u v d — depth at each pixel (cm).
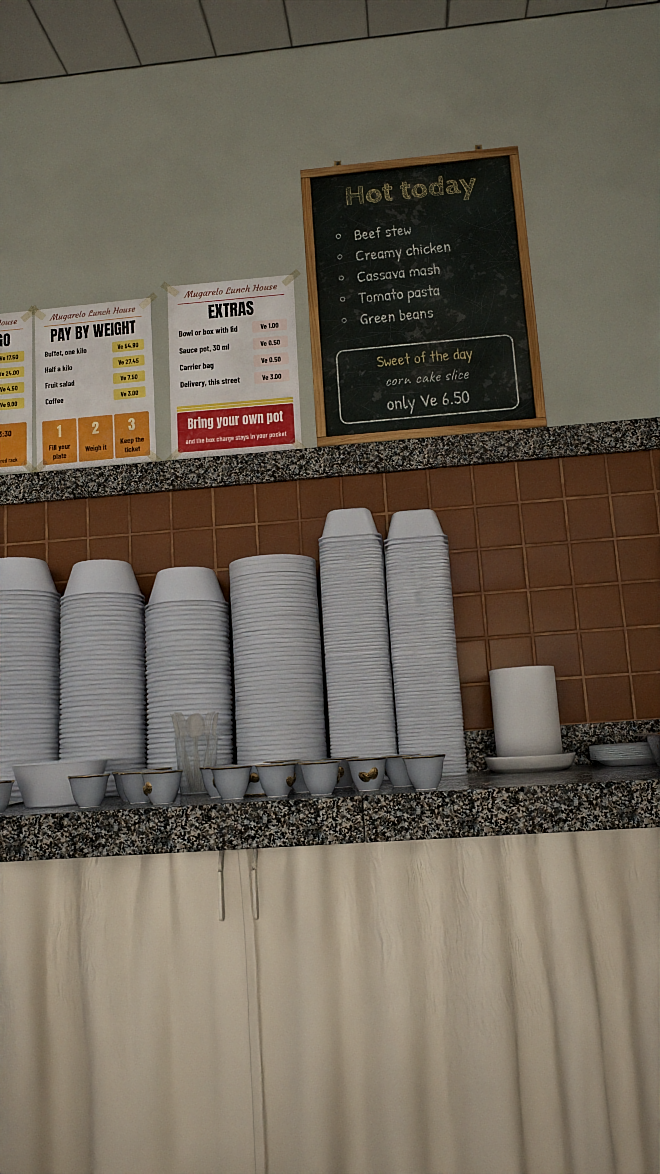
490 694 203.4
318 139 229.4
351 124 229.2
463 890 143.8
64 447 222.4
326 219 224.7
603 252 217.8
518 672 184.6
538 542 207.7
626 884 142.5
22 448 223.3
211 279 226.0
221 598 200.0
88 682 191.2
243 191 229.0
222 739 191.9
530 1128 141.2
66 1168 147.7
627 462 208.8
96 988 145.5
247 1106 143.0
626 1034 142.1
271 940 147.9
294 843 143.5
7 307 229.9
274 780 153.1
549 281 217.9
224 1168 142.0
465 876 143.9
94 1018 144.5
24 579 199.9
